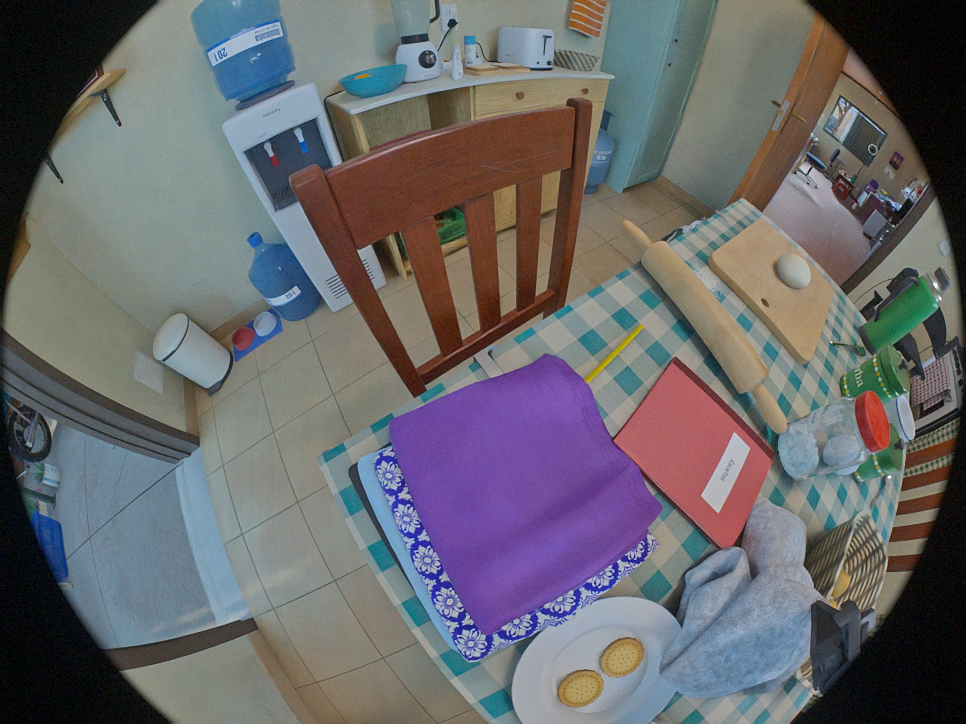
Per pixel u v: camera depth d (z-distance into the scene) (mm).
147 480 893
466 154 269
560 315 395
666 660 166
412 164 246
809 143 2218
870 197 2148
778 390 328
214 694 289
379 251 1549
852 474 241
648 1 733
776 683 94
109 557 621
